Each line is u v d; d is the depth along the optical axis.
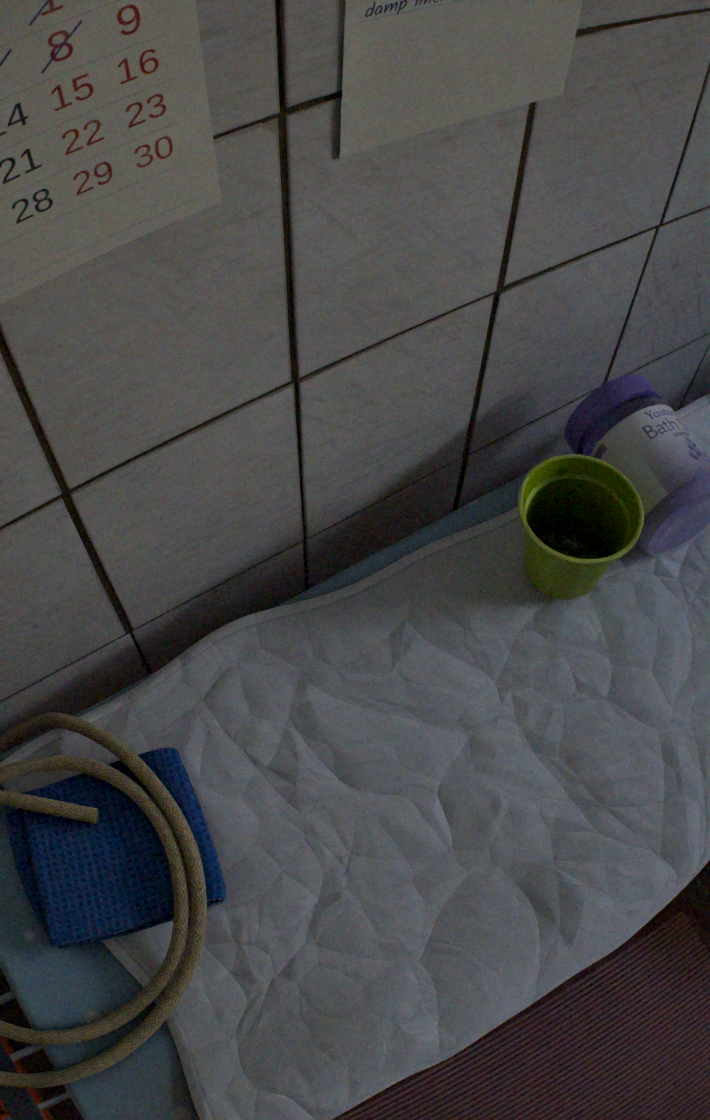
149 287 0.451
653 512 0.693
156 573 0.681
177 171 0.397
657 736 0.688
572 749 0.684
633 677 0.710
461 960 0.608
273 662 0.712
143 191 0.396
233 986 0.603
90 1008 0.594
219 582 0.747
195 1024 0.589
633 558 0.756
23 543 0.561
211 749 0.682
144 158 0.380
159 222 0.417
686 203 0.654
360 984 0.602
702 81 0.534
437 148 0.476
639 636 0.725
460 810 0.663
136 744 0.681
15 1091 0.569
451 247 0.556
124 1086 0.569
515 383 0.747
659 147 0.575
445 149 0.480
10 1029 0.577
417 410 0.699
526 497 0.695
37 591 0.612
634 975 1.395
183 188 0.408
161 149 0.381
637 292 0.733
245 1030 0.589
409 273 0.556
